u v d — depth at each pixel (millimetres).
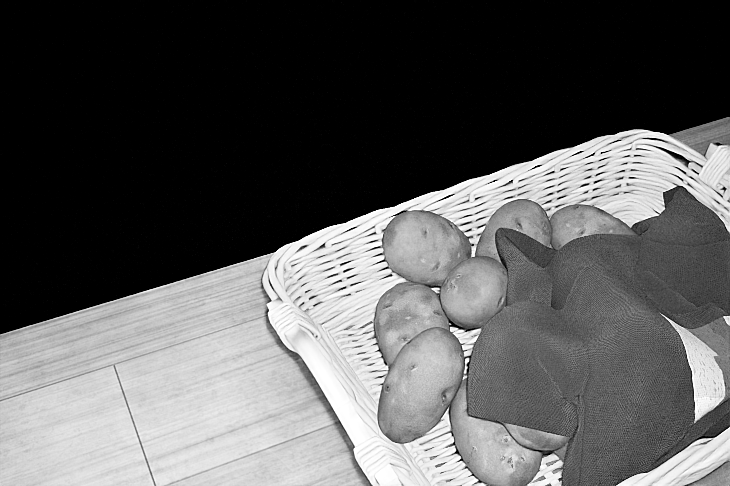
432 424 753
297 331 730
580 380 685
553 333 721
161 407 831
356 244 880
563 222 931
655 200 996
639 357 712
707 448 667
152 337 897
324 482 772
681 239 865
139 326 908
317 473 779
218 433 810
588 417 683
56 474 776
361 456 645
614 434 690
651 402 706
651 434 702
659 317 746
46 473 776
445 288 810
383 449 645
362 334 901
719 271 843
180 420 820
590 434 684
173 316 919
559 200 975
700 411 715
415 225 836
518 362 695
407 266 838
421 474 749
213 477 775
